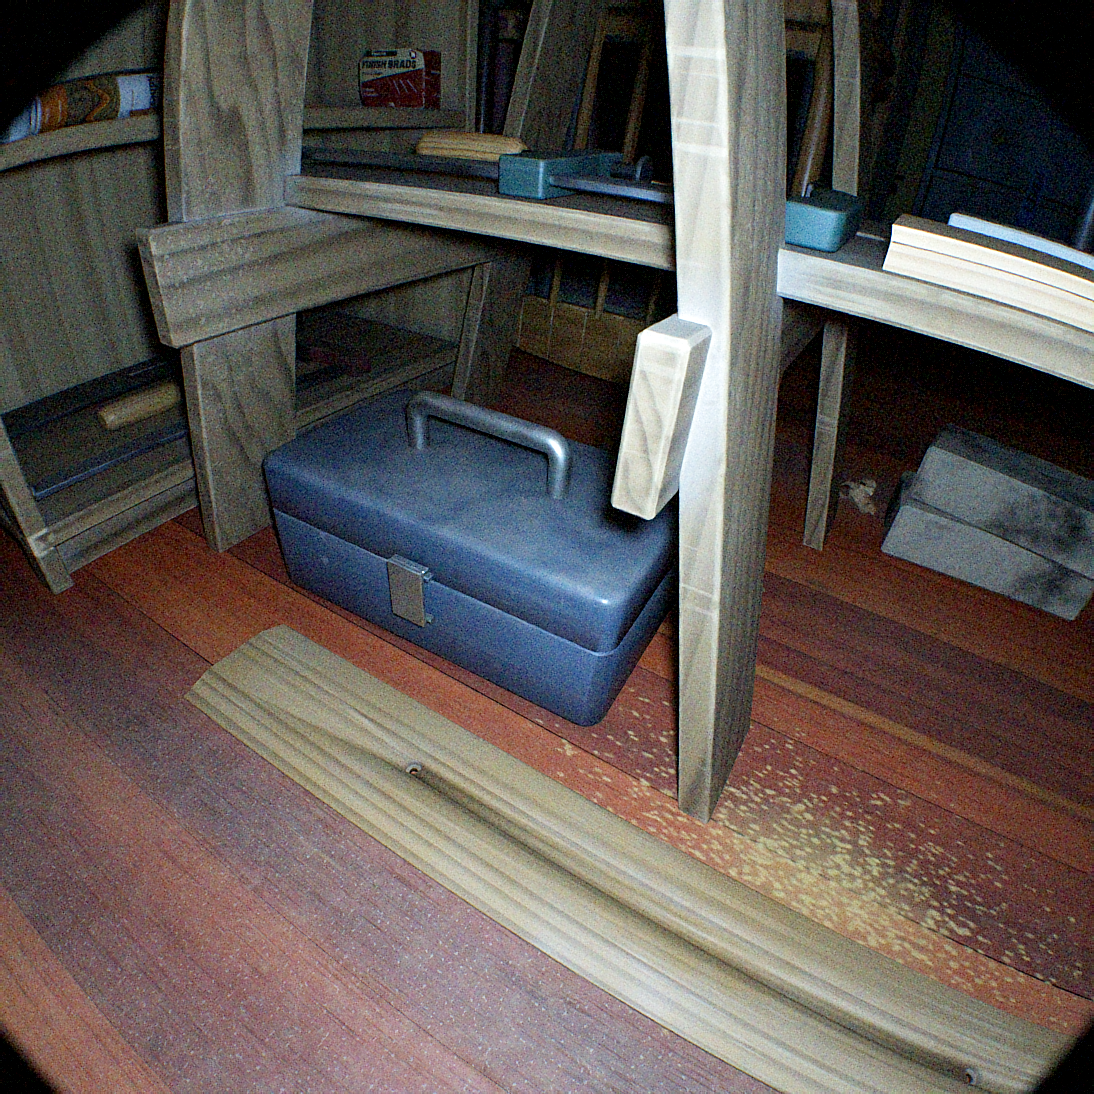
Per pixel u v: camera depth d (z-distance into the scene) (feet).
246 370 1.427
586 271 3.995
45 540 1.442
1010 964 0.968
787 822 1.190
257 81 1.019
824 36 1.783
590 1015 0.902
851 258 0.842
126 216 1.933
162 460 1.728
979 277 0.739
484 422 1.337
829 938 0.997
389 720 1.276
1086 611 1.815
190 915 0.960
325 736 1.232
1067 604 1.735
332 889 1.024
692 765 1.105
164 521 1.806
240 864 1.040
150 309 2.156
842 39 1.228
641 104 2.185
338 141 2.441
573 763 1.265
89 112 1.525
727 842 1.150
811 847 1.149
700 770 1.100
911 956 0.987
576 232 0.960
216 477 1.538
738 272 0.684
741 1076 0.841
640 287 3.275
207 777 1.167
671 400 0.682
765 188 0.723
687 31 0.546
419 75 1.915
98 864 1.003
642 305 3.271
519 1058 0.848
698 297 0.687
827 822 1.194
